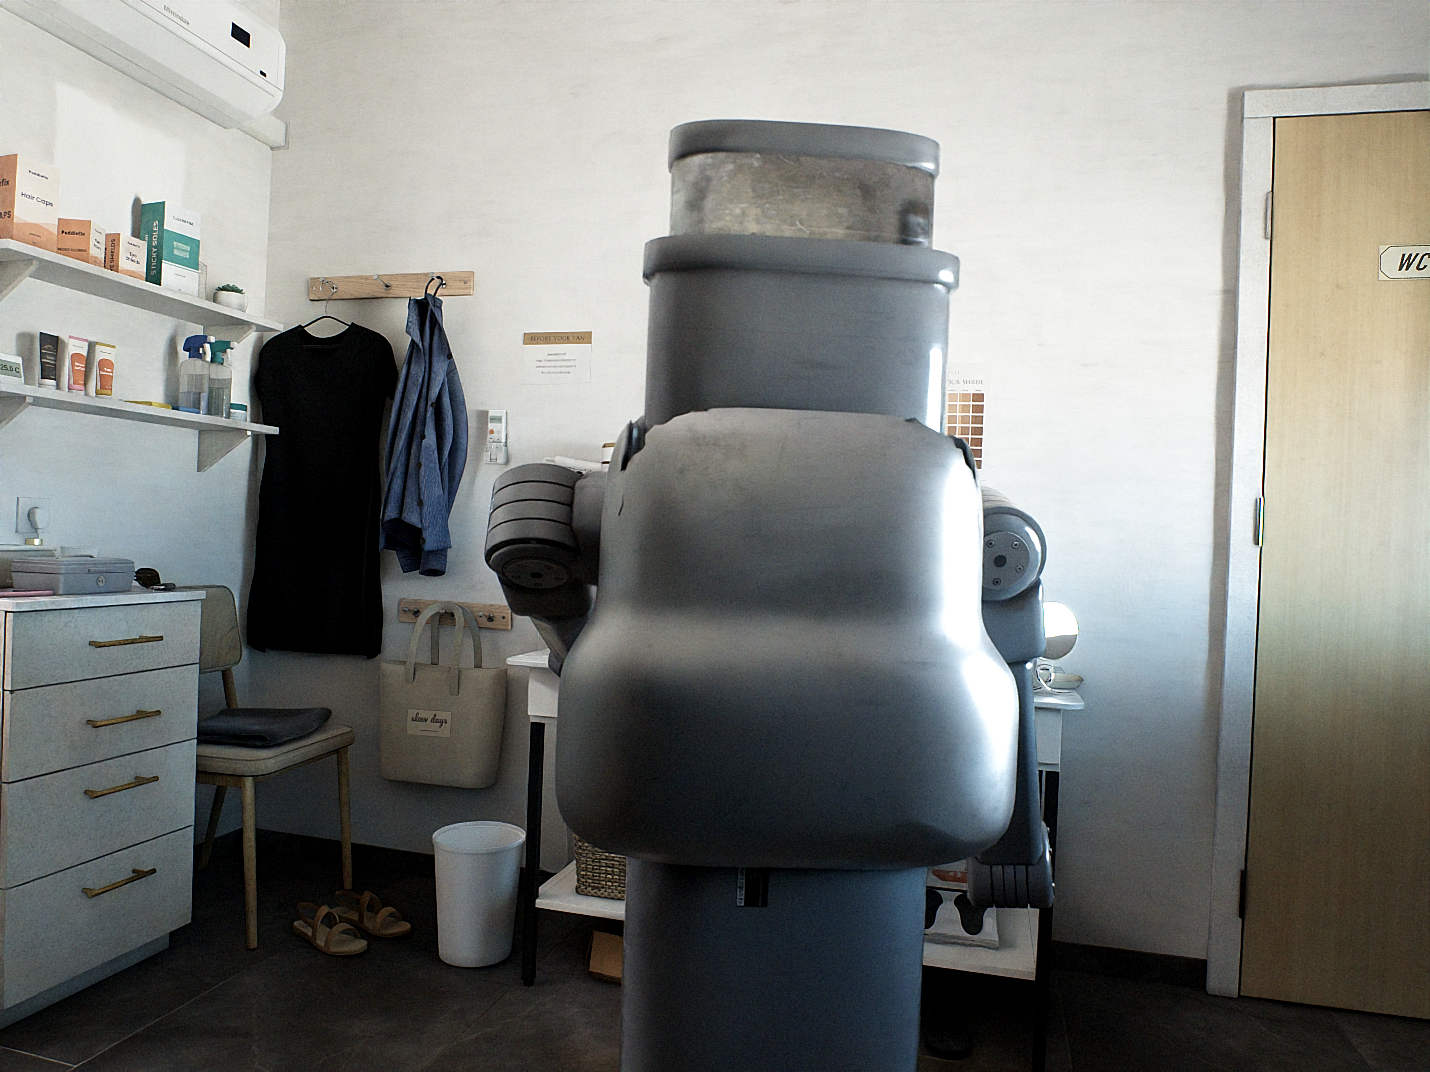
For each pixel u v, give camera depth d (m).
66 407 2.319
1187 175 2.359
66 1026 1.938
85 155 2.415
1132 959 2.366
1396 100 2.209
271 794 3.030
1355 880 2.217
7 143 2.216
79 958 2.009
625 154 2.741
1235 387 2.297
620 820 0.804
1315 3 2.286
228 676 2.813
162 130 2.640
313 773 2.990
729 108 2.663
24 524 2.292
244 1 2.906
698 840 0.802
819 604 0.815
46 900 1.932
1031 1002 2.232
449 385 2.843
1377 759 2.208
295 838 2.994
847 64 2.579
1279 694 2.264
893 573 0.819
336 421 2.911
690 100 2.692
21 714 1.869
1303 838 2.247
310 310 3.008
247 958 2.289
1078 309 2.423
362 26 2.971
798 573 0.814
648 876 0.874
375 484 2.875
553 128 2.800
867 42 2.566
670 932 0.866
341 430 2.902
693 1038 0.863
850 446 0.827
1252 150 2.288
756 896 0.863
